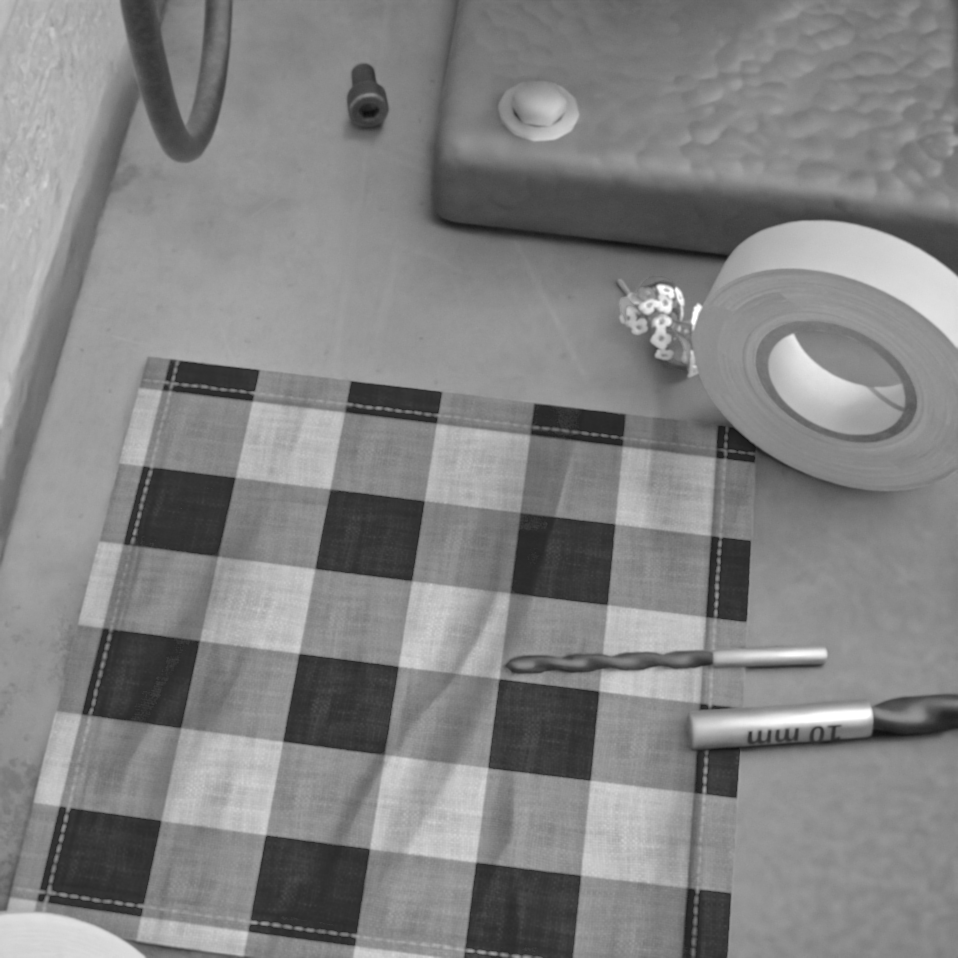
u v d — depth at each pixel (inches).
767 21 26.10
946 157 24.90
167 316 24.70
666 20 26.01
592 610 22.59
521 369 24.50
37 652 22.02
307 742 21.51
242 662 22.01
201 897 20.46
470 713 21.80
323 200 25.86
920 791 21.55
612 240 25.54
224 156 26.22
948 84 25.63
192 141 20.16
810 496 23.67
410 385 24.29
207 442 23.61
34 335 25.08
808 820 21.34
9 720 21.54
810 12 26.25
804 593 22.92
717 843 21.07
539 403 24.15
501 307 25.02
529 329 24.85
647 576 22.87
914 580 23.08
